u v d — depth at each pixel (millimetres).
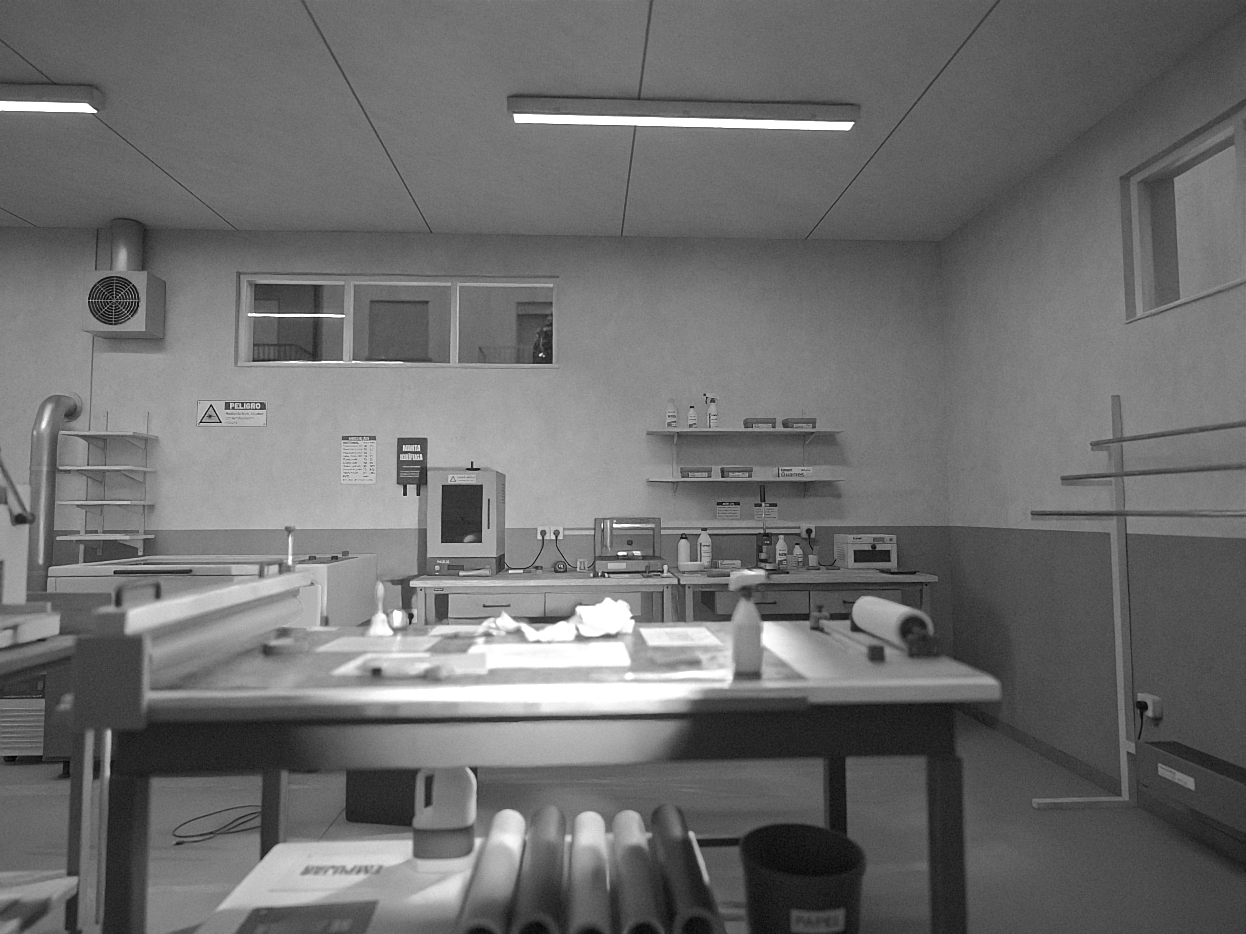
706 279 4717
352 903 1933
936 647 1865
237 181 3904
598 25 2659
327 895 1980
